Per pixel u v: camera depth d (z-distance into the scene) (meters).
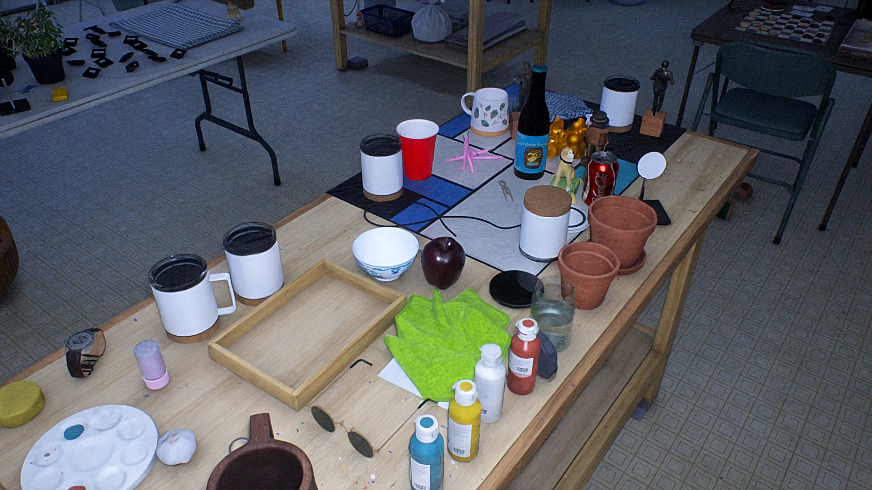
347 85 4.130
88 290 2.523
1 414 0.932
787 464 1.905
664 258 1.272
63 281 2.566
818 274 2.615
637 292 1.190
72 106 2.152
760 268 2.645
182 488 0.867
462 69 4.351
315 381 0.979
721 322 2.389
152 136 3.561
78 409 0.972
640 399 1.872
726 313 2.428
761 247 2.760
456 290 1.194
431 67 4.378
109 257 2.691
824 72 2.445
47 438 0.917
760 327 2.368
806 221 2.917
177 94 4.011
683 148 1.636
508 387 1.004
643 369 1.865
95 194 3.082
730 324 2.380
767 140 3.543
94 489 0.853
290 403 0.968
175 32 2.673
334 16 4.117
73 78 2.308
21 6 5.275
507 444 0.924
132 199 3.048
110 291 2.519
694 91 4.070
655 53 4.601
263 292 1.143
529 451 0.933
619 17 5.249
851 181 3.198
